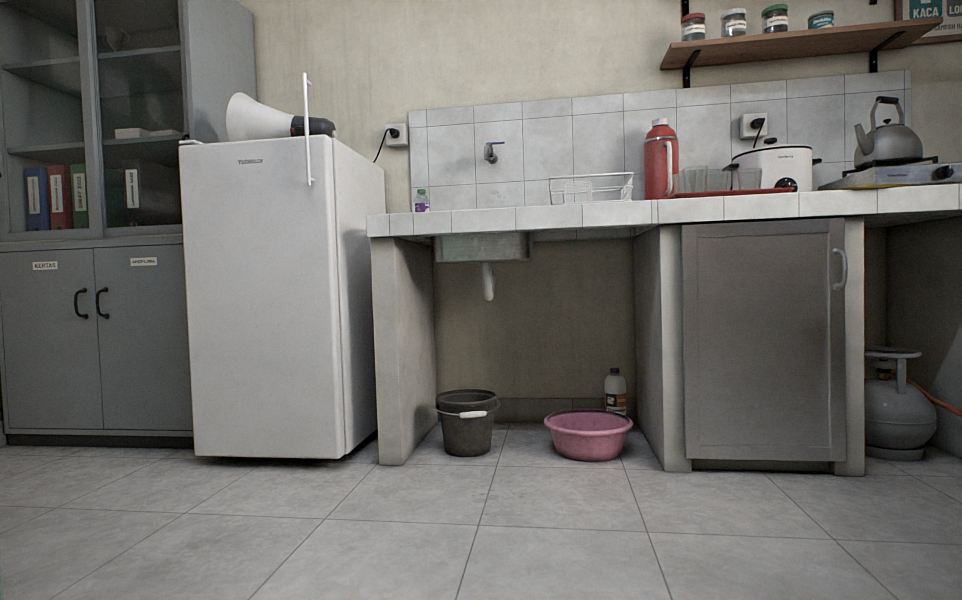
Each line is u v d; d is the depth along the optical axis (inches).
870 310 76.60
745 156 69.58
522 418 84.76
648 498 54.49
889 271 75.16
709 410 60.11
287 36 88.45
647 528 48.07
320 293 64.37
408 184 86.34
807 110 76.35
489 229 62.38
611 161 80.83
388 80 86.10
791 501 52.71
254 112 68.03
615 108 80.41
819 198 56.78
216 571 43.12
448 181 84.82
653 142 74.67
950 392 64.10
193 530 50.56
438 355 86.77
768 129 77.25
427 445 74.42
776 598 37.22
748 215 57.95
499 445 73.39
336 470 65.60
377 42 86.12
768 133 77.27
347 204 69.47
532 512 52.10
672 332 60.82
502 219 62.09
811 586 38.49
